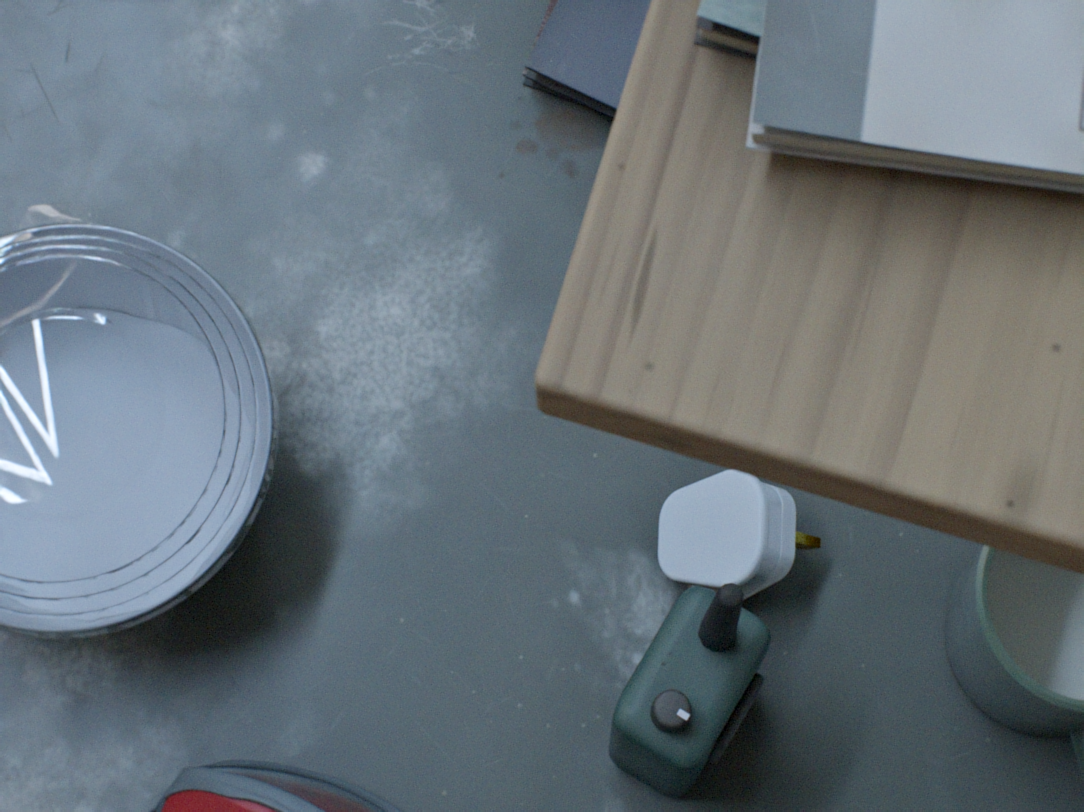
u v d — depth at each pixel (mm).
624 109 422
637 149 420
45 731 985
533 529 1001
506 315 1020
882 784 978
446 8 1050
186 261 954
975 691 963
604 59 1018
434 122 1039
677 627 874
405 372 1015
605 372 412
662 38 424
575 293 415
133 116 1040
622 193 419
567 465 1007
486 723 984
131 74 1044
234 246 1027
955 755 981
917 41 406
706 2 413
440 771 980
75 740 984
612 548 999
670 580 996
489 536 1001
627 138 421
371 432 1010
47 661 991
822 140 404
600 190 419
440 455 1008
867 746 982
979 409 410
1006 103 404
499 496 1004
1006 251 416
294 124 1039
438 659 990
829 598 994
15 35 1048
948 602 994
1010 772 979
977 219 417
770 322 414
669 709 853
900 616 993
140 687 988
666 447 424
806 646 990
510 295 1022
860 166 419
